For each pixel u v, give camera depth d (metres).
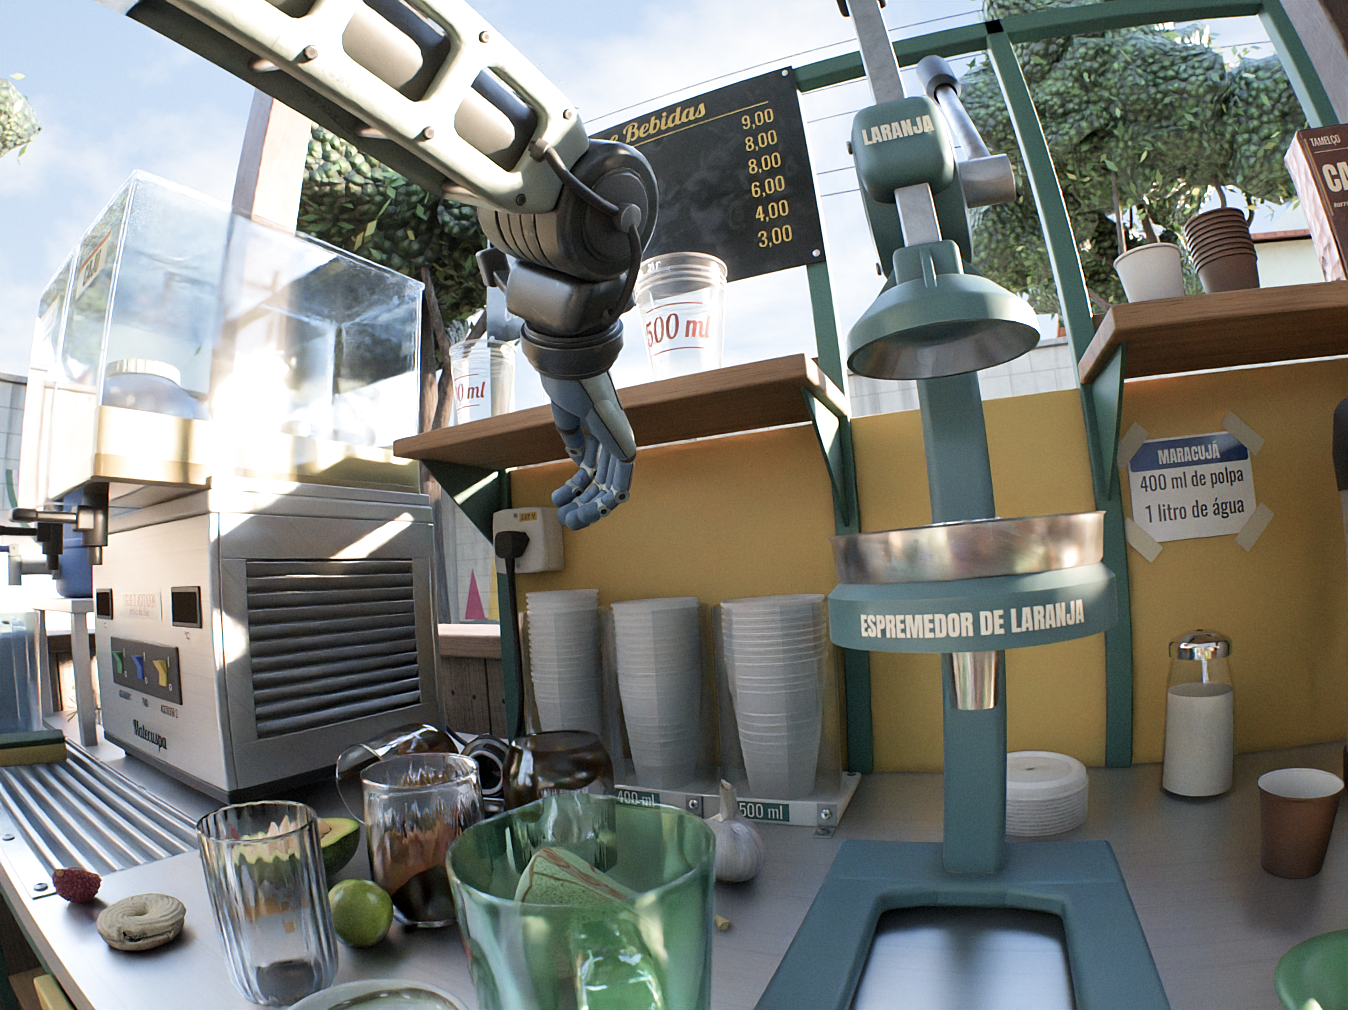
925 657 0.594
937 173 0.278
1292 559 0.435
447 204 4.582
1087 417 0.529
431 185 0.309
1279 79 3.976
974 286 0.248
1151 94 4.932
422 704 0.734
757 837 0.409
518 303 0.376
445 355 5.106
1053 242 0.546
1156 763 0.479
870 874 0.352
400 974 0.296
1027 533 0.217
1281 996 0.150
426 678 0.746
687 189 0.728
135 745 0.612
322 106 0.245
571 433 0.482
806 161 0.662
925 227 0.285
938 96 0.438
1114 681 0.503
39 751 0.585
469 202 0.305
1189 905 0.263
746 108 0.699
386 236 4.534
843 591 0.271
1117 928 0.239
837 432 0.627
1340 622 0.406
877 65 0.297
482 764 0.527
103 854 0.388
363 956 0.311
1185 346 0.411
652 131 0.756
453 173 0.256
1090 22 0.523
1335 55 0.442
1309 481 0.430
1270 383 0.451
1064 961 0.252
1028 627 0.211
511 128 0.272
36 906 0.286
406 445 0.680
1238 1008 0.173
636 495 0.749
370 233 4.153
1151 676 0.493
